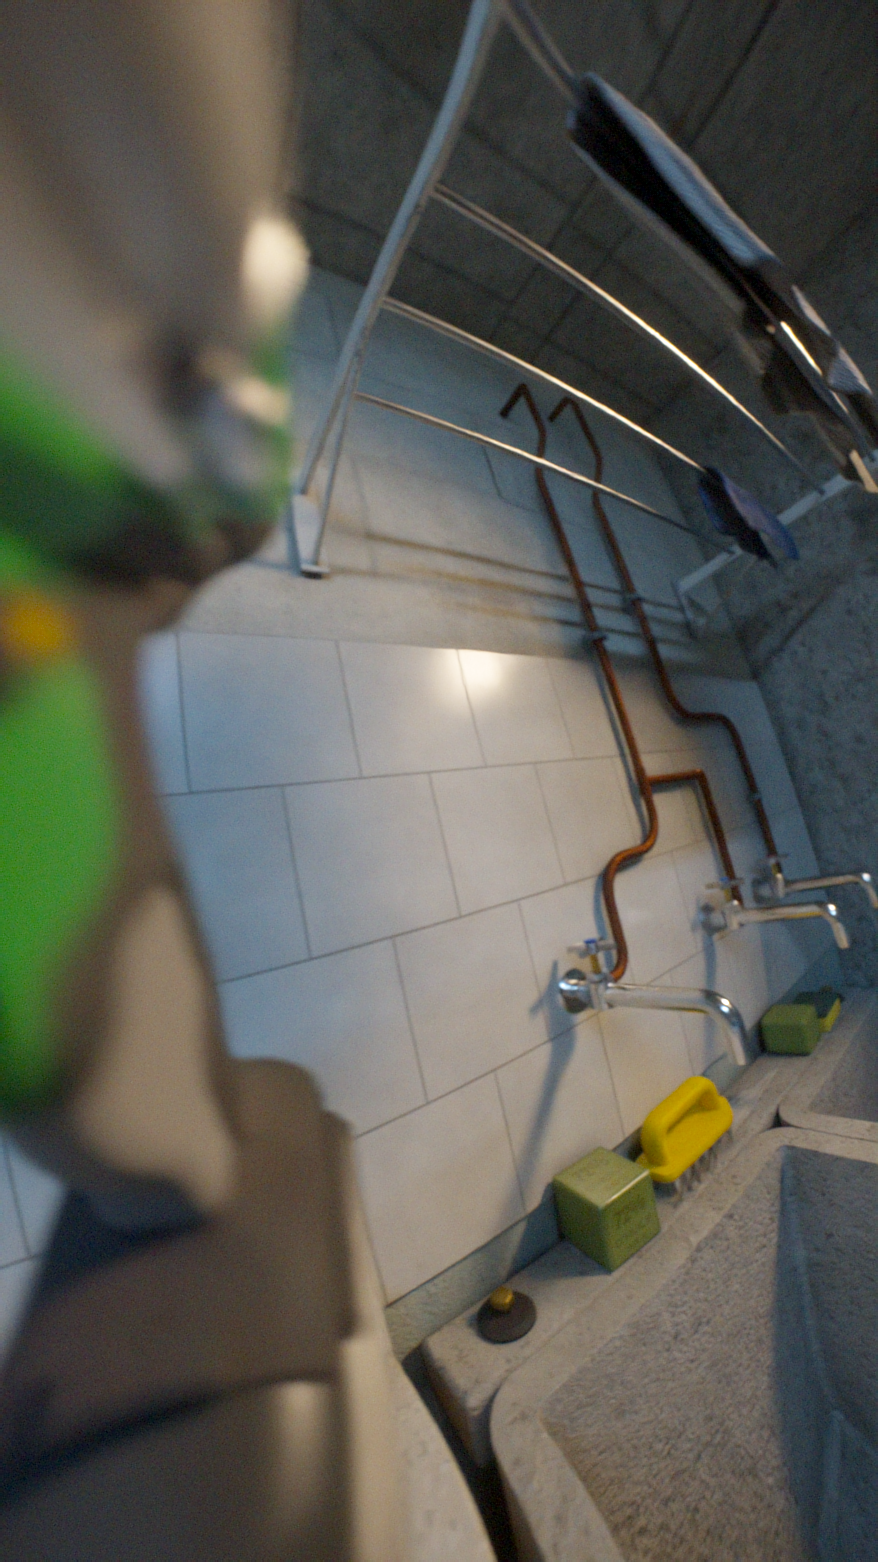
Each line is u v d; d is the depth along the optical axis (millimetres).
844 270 689
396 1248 327
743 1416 300
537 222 651
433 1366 283
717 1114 472
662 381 1016
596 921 533
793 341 397
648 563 902
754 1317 341
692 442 1052
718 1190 394
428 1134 369
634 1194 363
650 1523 239
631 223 659
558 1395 241
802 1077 532
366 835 422
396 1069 374
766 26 463
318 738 426
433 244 669
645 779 625
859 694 830
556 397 947
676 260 202
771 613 956
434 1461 191
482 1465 234
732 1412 296
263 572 458
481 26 182
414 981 405
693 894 644
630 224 661
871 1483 316
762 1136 451
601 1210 346
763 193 612
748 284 337
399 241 279
